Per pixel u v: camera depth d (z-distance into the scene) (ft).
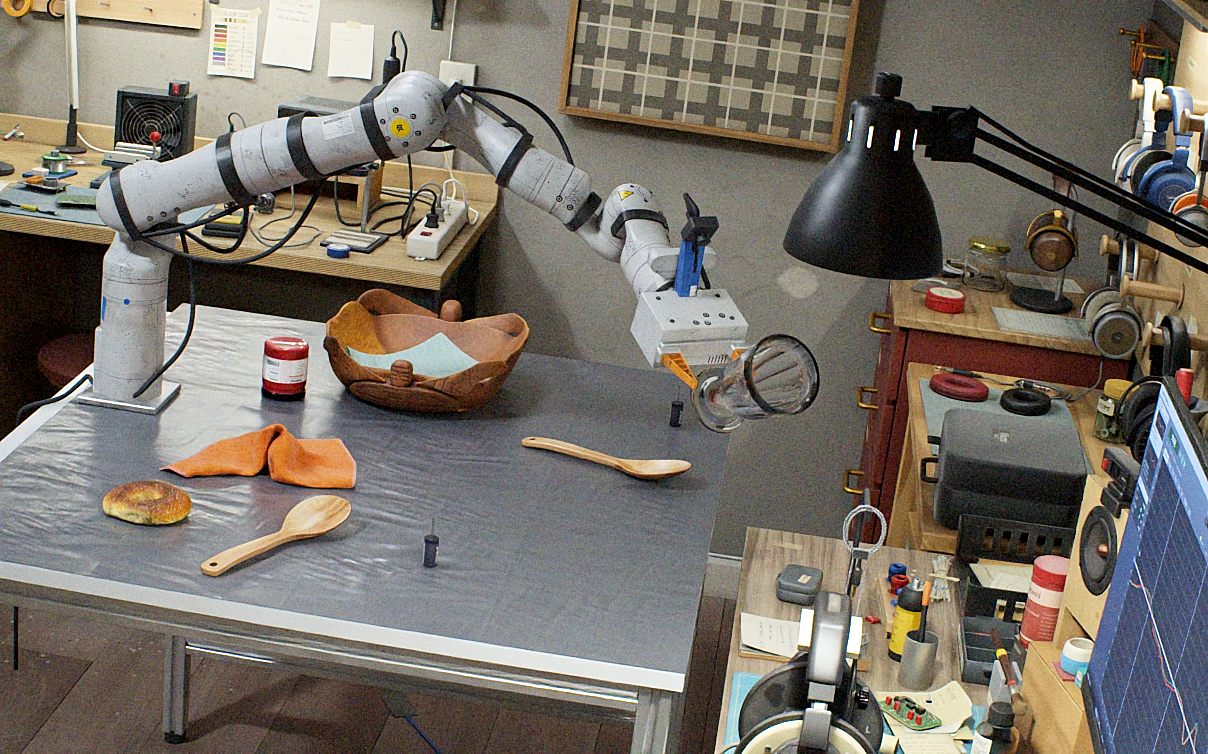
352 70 13.824
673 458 9.617
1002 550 9.514
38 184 12.844
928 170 13.611
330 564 8.011
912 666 7.921
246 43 13.851
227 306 14.433
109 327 9.304
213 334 10.571
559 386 10.426
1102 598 7.235
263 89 13.940
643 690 7.535
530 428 9.780
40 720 11.706
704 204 13.848
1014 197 13.599
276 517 8.389
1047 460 9.569
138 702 12.089
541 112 9.120
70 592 7.688
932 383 11.593
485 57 13.712
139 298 9.245
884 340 13.396
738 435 14.303
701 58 13.348
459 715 12.477
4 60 14.075
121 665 12.512
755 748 6.304
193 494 8.510
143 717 11.922
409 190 13.921
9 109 14.178
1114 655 6.736
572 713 11.318
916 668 7.917
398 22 13.704
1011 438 9.818
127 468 8.690
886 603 8.533
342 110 13.045
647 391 10.513
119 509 8.141
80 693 12.092
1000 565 9.133
